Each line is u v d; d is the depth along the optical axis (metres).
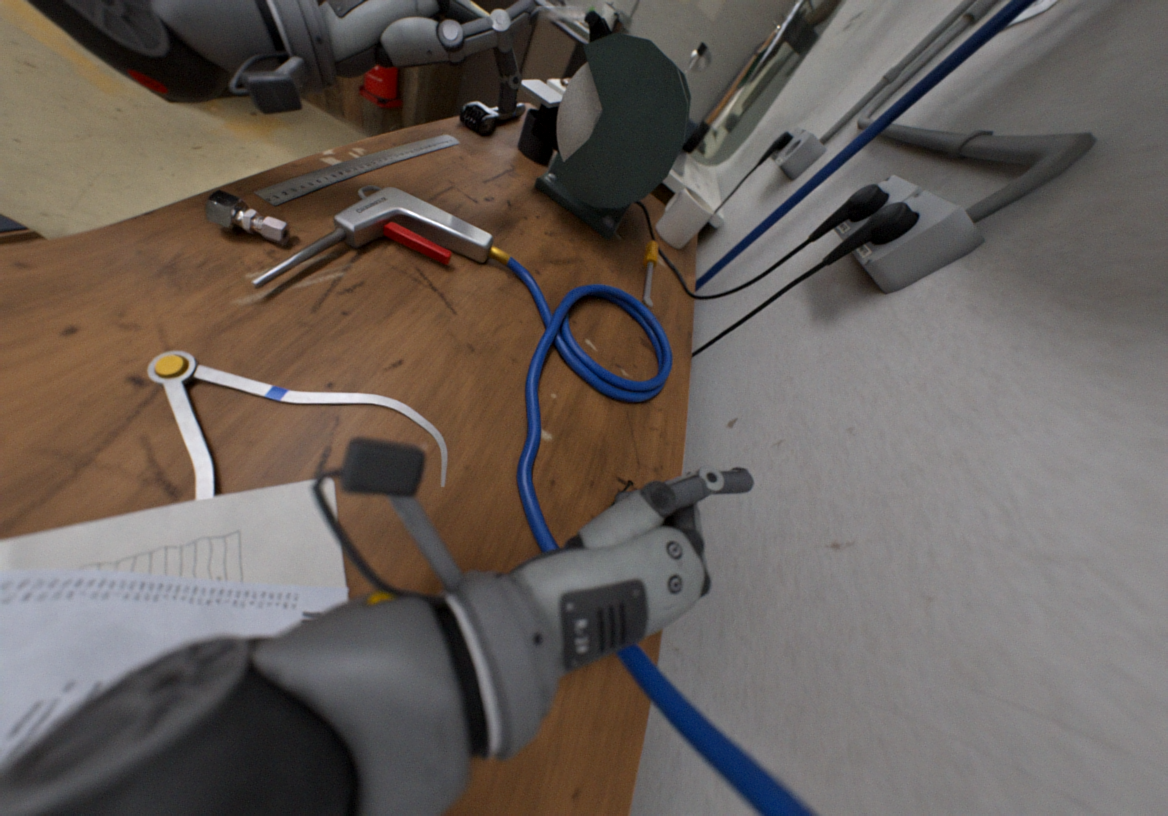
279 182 0.242
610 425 0.293
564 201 0.439
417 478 0.100
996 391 0.160
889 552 0.173
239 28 0.140
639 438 0.303
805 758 0.152
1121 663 0.102
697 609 0.278
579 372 0.295
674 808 0.190
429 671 0.074
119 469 0.128
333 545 0.159
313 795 0.055
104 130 0.937
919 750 0.122
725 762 0.080
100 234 0.163
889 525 0.180
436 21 0.181
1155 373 0.124
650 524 0.143
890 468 0.196
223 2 0.133
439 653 0.079
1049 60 0.235
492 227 0.347
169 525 0.127
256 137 1.237
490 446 0.228
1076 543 0.116
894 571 0.165
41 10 0.125
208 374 0.160
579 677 0.185
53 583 0.105
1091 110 0.194
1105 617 0.107
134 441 0.135
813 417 0.277
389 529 0.176
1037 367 0.149
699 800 0.181
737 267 0.578
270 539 0.145
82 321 0.143
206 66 0.149
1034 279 0.168
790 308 0.383
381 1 0.162
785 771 0.155
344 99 1.437
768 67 1.350
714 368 0.474
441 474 0.203
